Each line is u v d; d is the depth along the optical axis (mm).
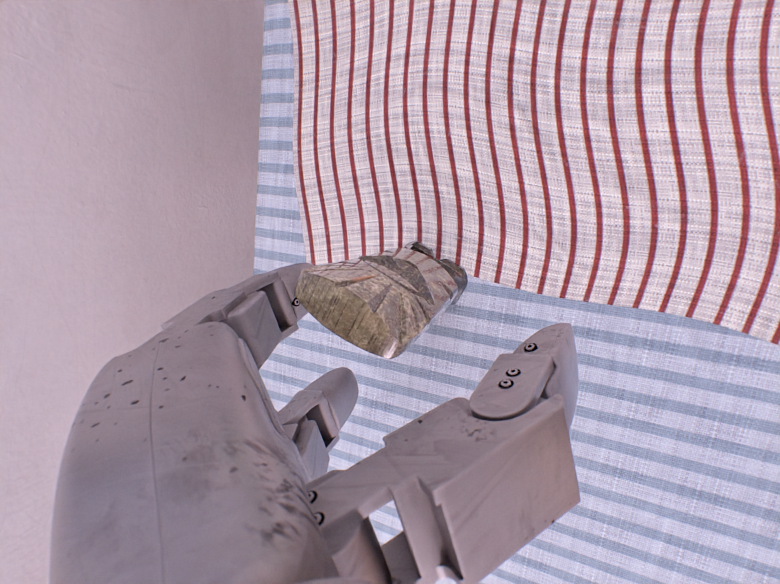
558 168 211
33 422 315
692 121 187
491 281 231
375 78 239
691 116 187
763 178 182
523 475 84
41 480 327
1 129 268
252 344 134
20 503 316
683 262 197
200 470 65
